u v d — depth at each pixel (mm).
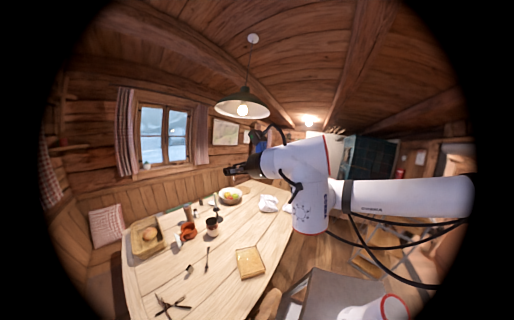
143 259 196
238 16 234
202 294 180
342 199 163
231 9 185
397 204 70
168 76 652
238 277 288
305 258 873
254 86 955
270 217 751
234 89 1228
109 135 344
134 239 238
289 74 789
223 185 1744
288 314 241
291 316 224
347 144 1967
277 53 535
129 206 524
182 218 574
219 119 1437
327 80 710
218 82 1024
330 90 858
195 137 1177
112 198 381
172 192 977
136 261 168
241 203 913
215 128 1430
